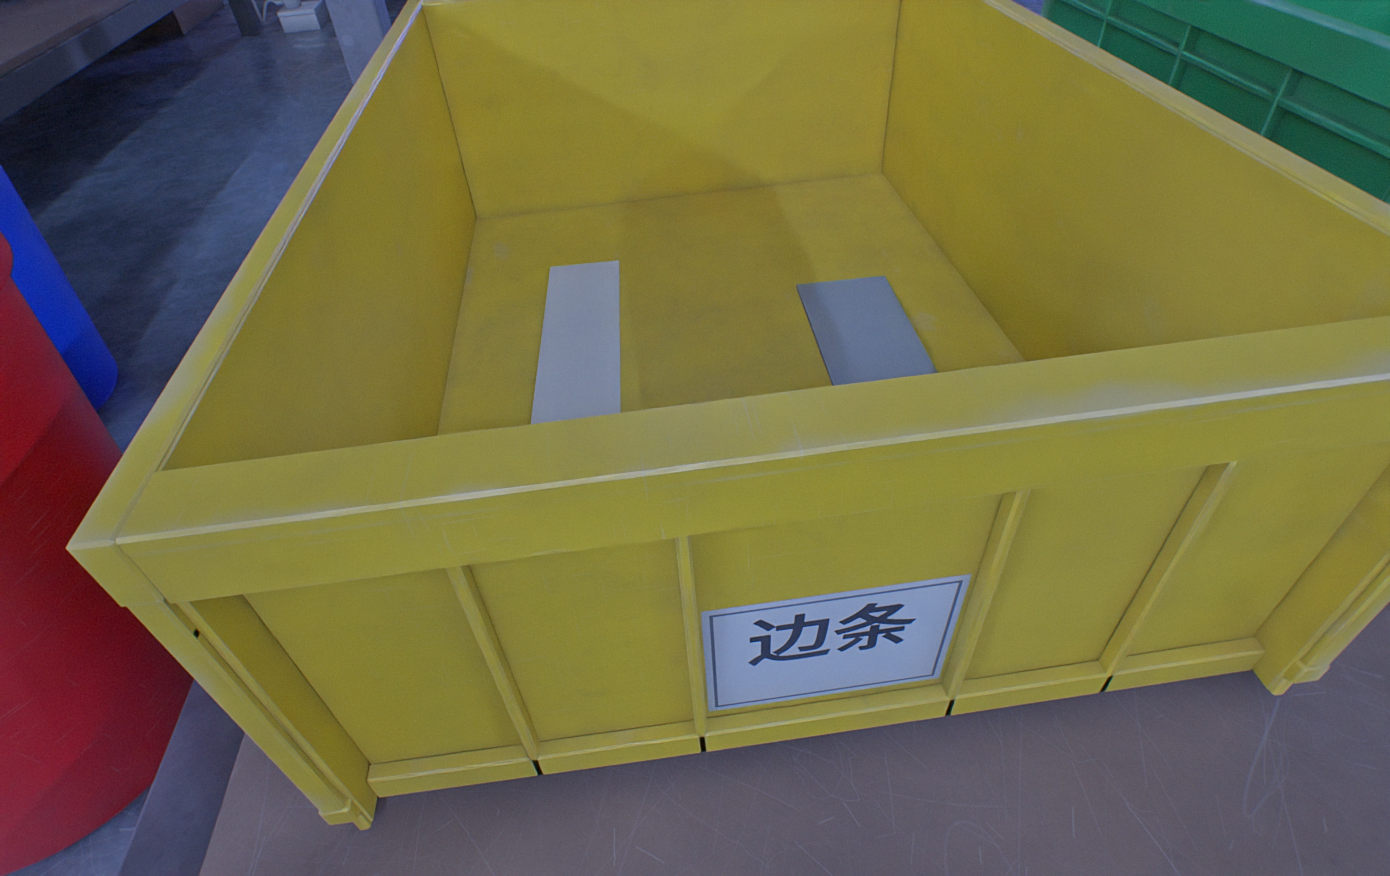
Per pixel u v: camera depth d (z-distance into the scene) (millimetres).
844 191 611
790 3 540
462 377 461
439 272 474
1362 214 227
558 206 620
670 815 276
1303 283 249
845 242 551
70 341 681
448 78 546
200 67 1580
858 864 260
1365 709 287
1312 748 278
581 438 175
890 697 281
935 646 265
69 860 413
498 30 529
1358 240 229
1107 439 176
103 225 1027
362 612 217
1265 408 176
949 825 267
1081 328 377
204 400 201
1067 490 218
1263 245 263
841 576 232
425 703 253
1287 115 391
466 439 178
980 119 453
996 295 461
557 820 277
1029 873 254
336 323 298
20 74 1017
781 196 612
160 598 175
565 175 604
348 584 208
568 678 252
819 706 280
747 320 485
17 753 365
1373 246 225
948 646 266
